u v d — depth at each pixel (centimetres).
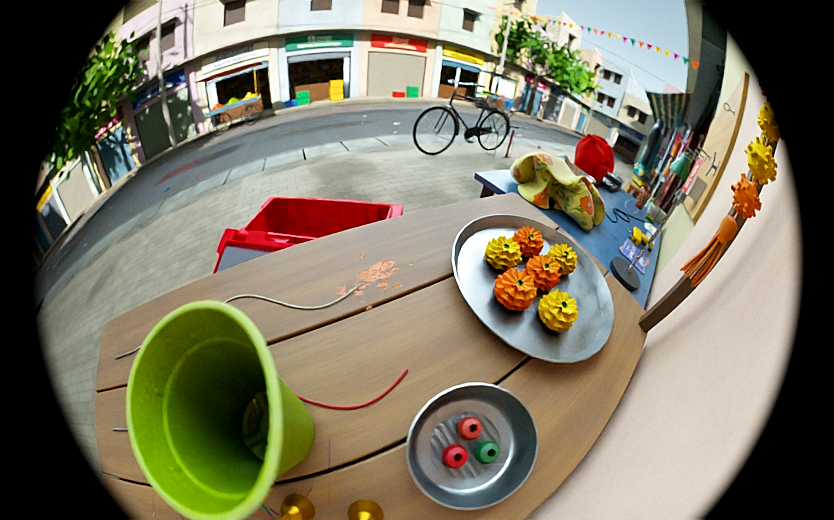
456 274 24.2
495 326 22.0
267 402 13.7
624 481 6.0
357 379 17.2
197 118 477.3
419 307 23.1
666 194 200.1
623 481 6.1
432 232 32.2
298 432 9.2
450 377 18.1
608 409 14.6
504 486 9.9
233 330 9.4
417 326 21.5
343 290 23.6
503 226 35.0
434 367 18.7
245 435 11.0
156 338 6.3
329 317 21.1
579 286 27.0
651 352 20.0
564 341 20.8
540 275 24.9
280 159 253.8
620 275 35.6
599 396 15.9
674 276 29.0
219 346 9.9
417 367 18.6
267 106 796.8
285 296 22.1
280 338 18.7
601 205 50.3
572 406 15.5
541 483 10.5
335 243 28.8
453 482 11.3
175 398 6.5
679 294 15.6
